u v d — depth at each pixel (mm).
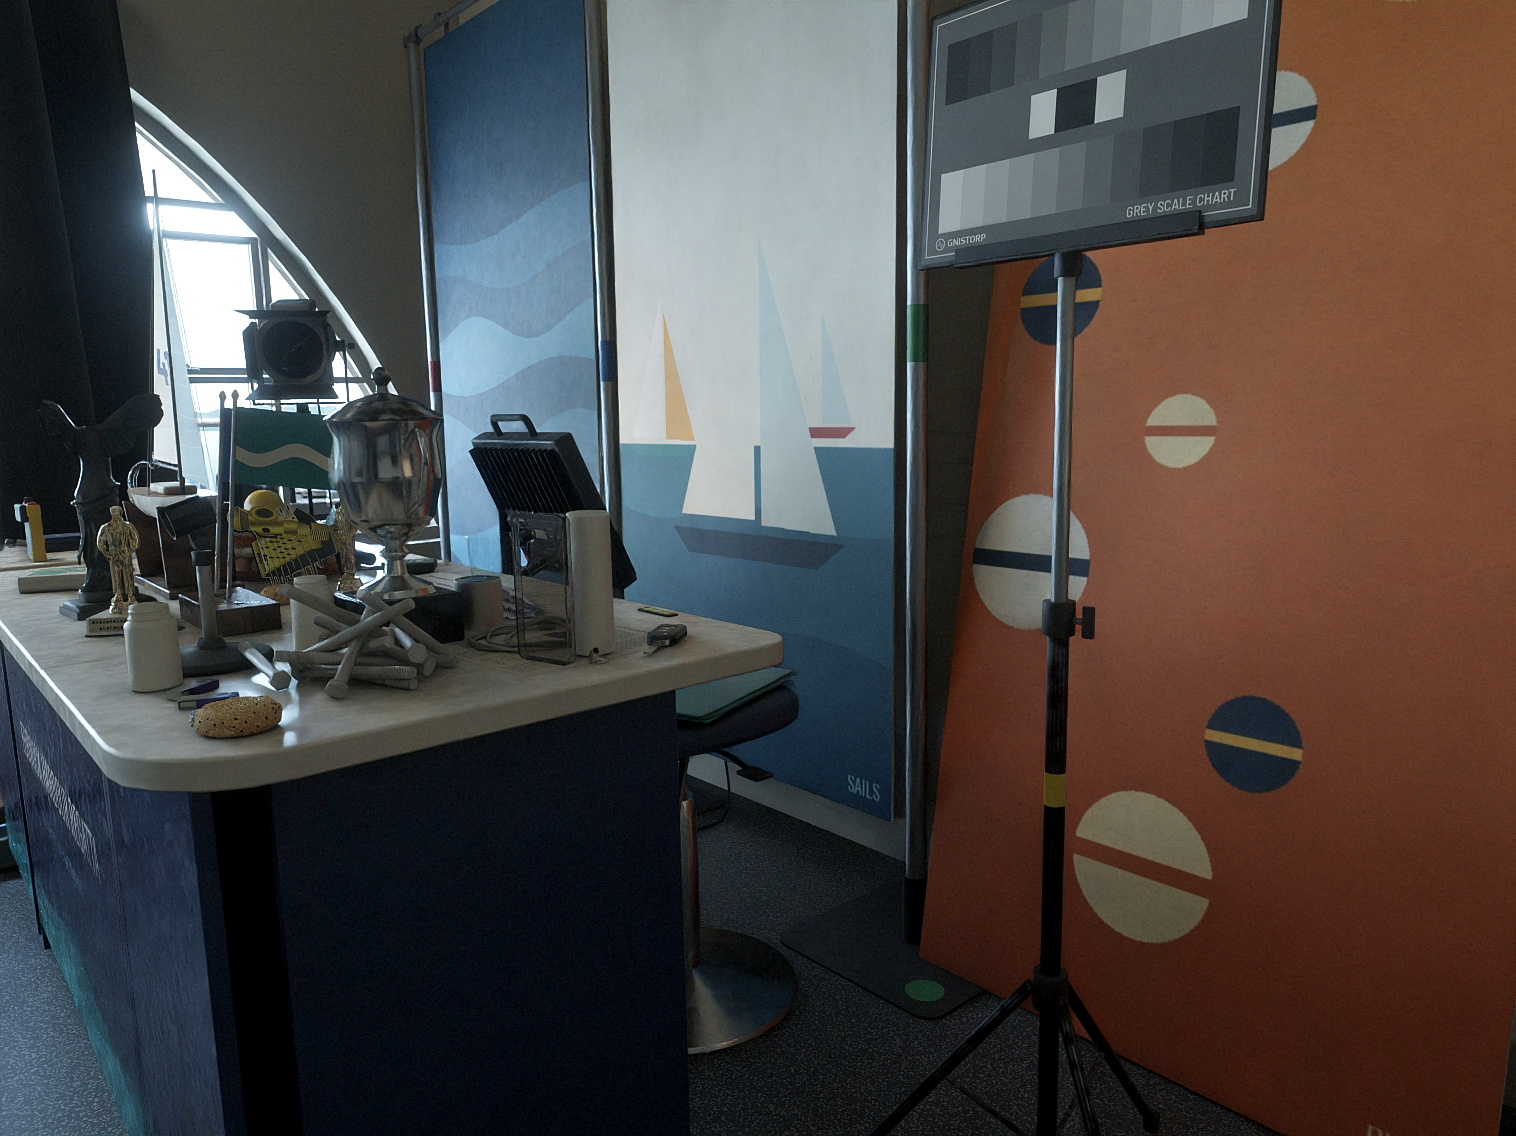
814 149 1993
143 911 1123
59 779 1547
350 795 956
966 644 1910
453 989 1045
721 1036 1714
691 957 1849
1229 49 1000
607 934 1164
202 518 1133
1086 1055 1666
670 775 1200
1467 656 1327
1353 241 1449
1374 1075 1385
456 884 1035
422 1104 1035
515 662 1147
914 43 1767
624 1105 1205
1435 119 1380
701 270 2285
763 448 2193
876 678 2015
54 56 2785
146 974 1156
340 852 955
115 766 869
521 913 1088
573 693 1045
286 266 3327
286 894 927
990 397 1894
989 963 1843
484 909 1059
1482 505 1322
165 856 993
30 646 1287
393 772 981
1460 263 1351
